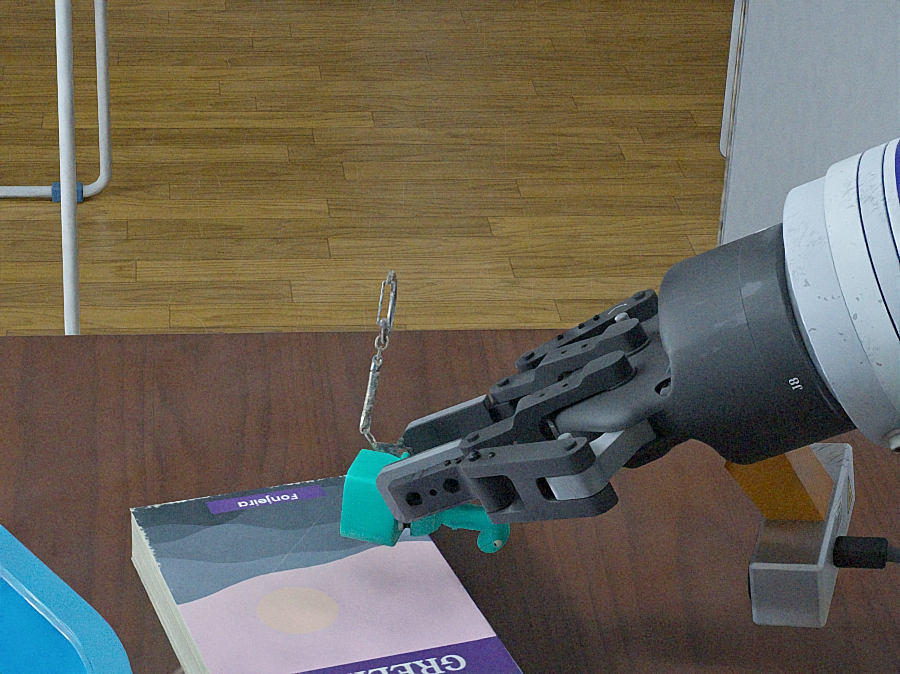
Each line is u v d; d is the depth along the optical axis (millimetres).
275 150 3186
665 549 957
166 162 3134
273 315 2750
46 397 1048
